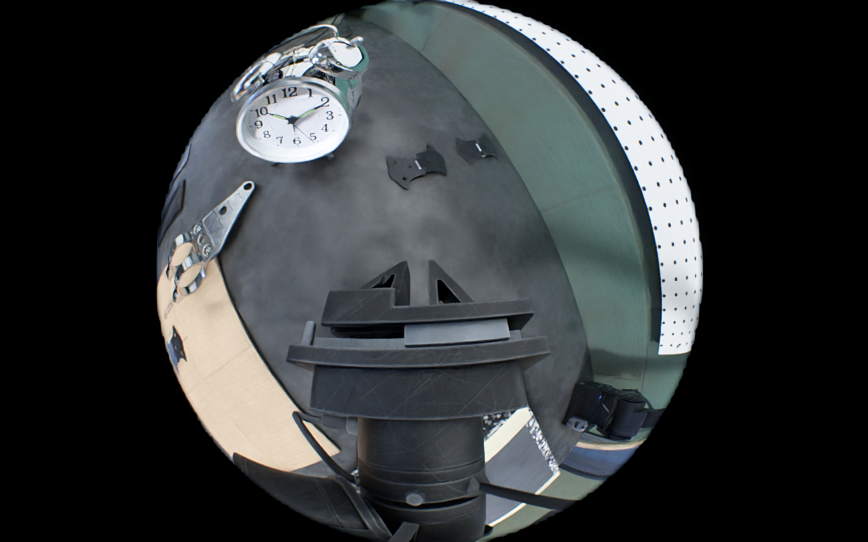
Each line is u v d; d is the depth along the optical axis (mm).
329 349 71
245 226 157
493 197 275
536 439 180
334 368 70
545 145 244
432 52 253
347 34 206
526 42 134
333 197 196
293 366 166
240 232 155
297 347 71
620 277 243
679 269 122
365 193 209
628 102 83
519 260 283
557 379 305
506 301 80
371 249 207
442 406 61
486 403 61
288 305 171
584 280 309
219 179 141
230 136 141
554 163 250
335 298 85
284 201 176
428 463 51
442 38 213
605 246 247
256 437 127
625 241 213
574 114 177
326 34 186
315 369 70
